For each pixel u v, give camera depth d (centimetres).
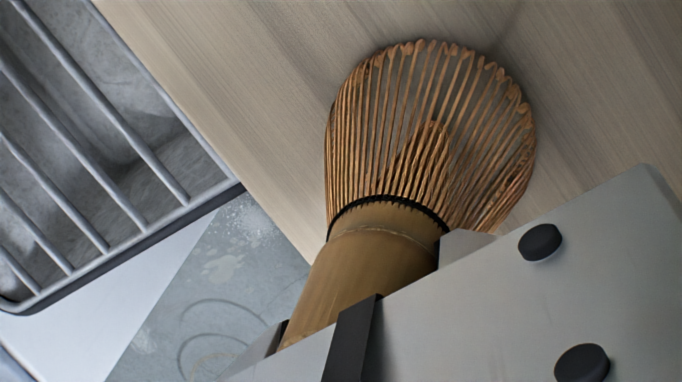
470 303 11.5
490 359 10.3
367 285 16.3
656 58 21.6
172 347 163.7
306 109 25.2
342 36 23.6
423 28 22.9
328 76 24.4
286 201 27.2
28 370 81.4
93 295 91.2
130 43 25.5
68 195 83.9
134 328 93.9
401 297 12.7
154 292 98.6
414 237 17.8
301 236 27.8
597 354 9.0
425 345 11.3
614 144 23.2
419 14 22.7
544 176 24.3
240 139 26.4
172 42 25.1
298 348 13.2
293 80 24.8
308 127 25.5
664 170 23.2
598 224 11.2
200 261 149.8
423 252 17.6
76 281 68.9
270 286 148.7
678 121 22.4
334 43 23.8
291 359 13.0
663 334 8.9
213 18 24.4
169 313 158.9
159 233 63.7
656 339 8.9
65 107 87.3
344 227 18.5
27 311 72.5
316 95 24.9
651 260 10.0
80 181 85.6
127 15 25.0
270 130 25.9
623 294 9.8
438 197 20.1
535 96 23.1
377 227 17.8
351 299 16.0
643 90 22.2
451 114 20.5
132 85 83.9
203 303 155.1
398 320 12.2
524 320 10.5
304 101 25.1
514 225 25.5
